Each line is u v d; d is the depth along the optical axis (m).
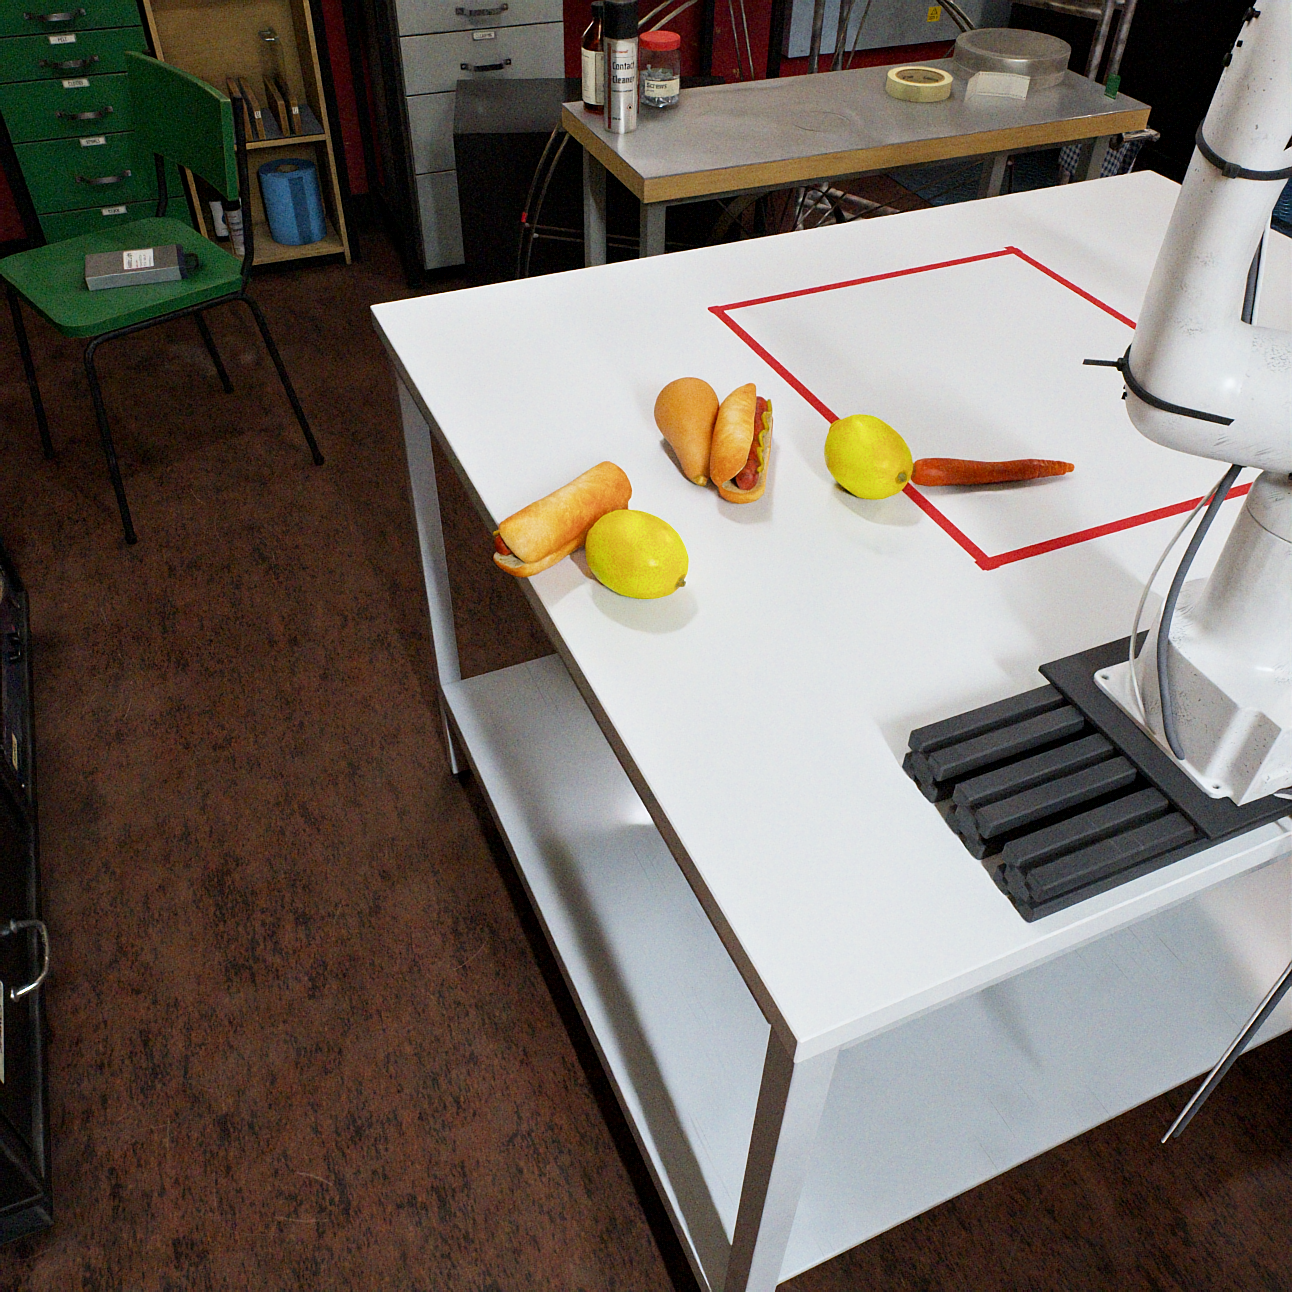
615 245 2.052
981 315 1.390
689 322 1.366
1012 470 1.111
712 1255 1.168
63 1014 1.604
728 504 1.091
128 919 1.721
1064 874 0.728
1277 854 0.823
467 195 2.624
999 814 0.764
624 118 1.718
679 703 0.893
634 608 0.976
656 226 1.705
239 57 3.195
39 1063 1.447
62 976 1.648
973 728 0.824
